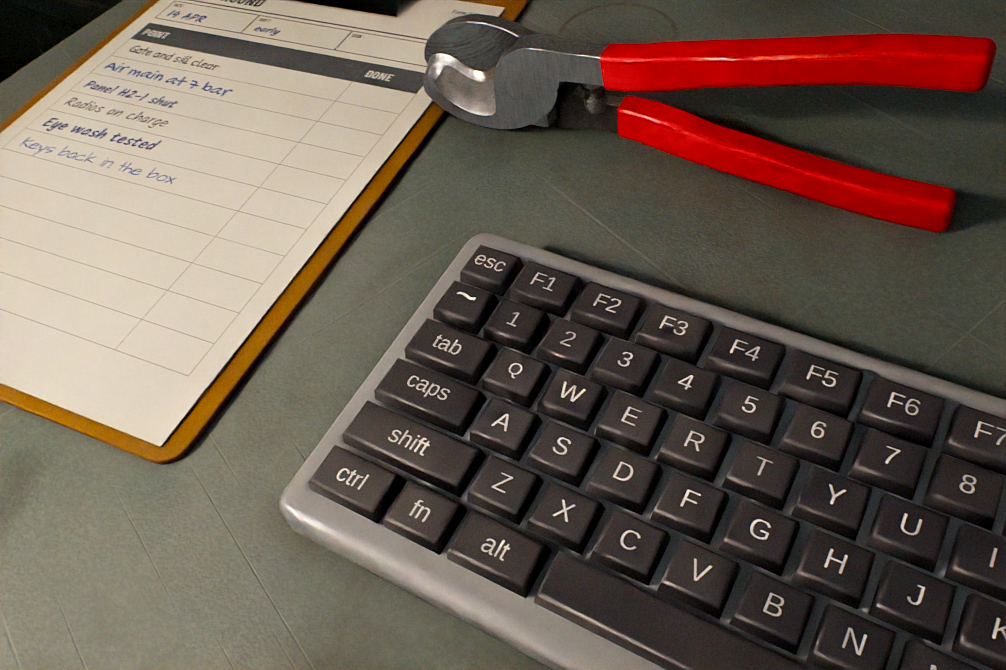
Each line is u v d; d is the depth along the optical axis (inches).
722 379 11.26
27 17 49.92
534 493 10.59
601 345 11.83
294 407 12.66
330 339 13.40
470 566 10.10
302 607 10.71
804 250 13.47
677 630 9.23
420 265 14.19
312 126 16.60
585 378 11.30
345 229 14.75
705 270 13.44
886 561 9.59
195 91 17.79
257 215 15.15
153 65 18.59
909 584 9.18
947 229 13.41
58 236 15.39
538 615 9.77
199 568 11.20
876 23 16.95
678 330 11.52
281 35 18.78
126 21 20.00
